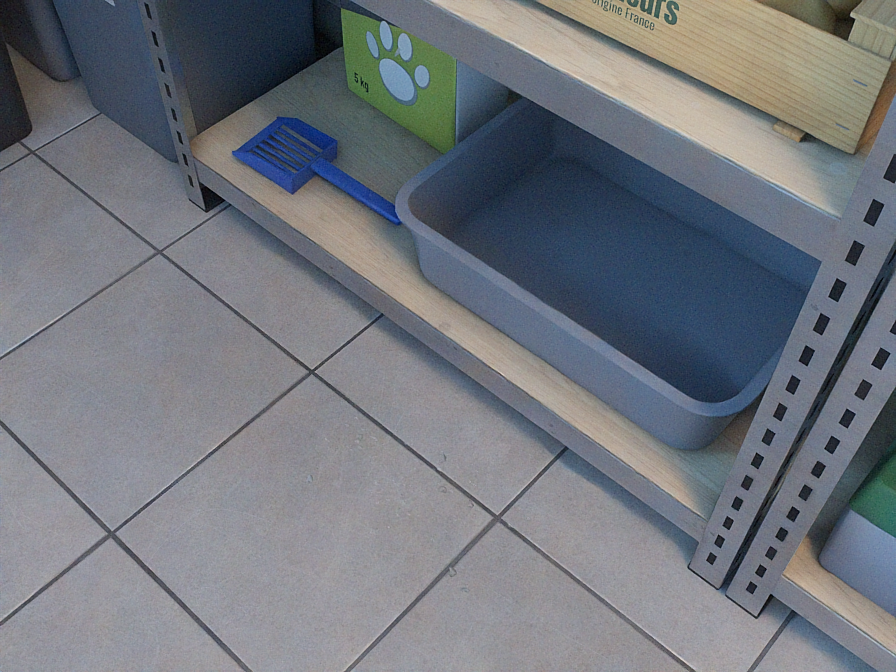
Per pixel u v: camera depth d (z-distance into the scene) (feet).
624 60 2.607
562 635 3.442
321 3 5.377
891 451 2.977
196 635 3.432
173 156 4.849
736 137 2.423
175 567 3.586
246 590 3.534
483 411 4.013
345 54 4.597
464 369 3.874
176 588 3.536
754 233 4.012
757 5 2.266
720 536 3.322
